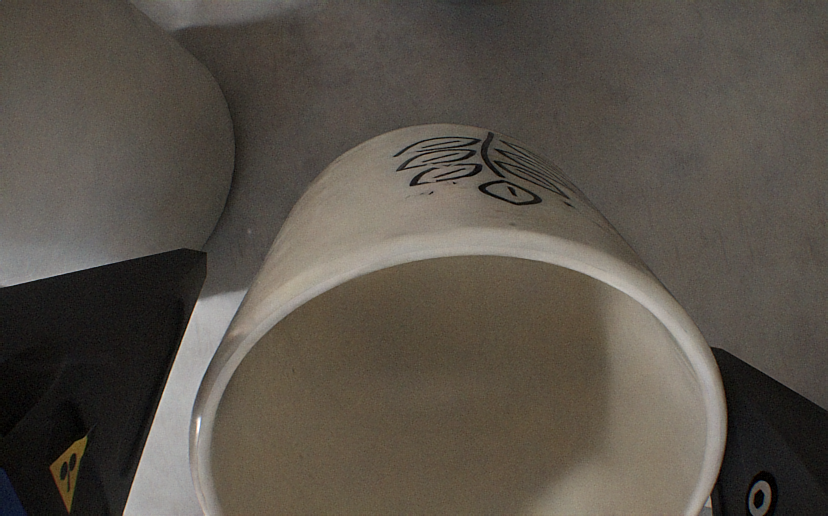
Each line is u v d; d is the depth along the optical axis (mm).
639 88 225
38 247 135
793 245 215
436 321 171
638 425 124
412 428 166
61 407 61
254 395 124
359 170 121
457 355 174
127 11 161
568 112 225
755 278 215
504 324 171
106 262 171
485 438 161
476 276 166
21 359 67
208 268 227
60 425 61
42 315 77
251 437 118
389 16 233
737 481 94
